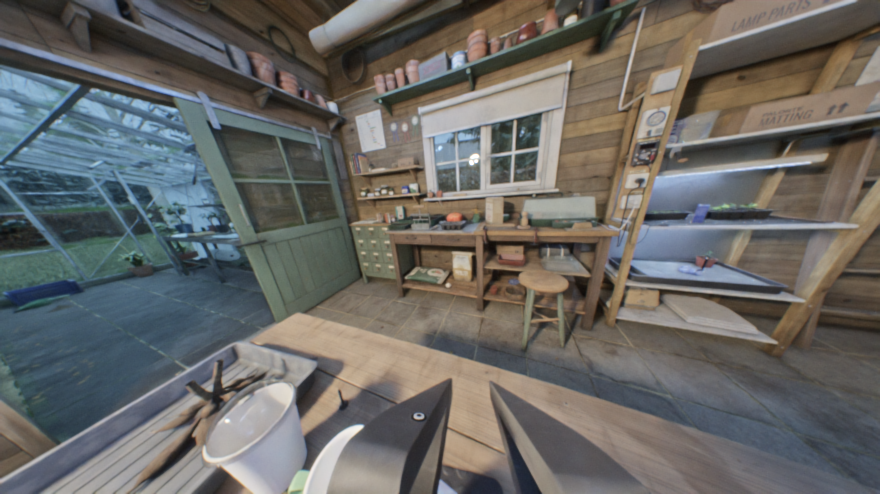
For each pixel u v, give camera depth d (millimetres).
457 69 1577
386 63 1965
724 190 1386
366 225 2244
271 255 1767
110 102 1476
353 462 50
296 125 1969
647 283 1377
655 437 314
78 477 339
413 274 2218
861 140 1127
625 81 1383
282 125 1813
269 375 474
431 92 1883
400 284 2147
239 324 1985
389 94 1855
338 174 2449
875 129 1090
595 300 1421
